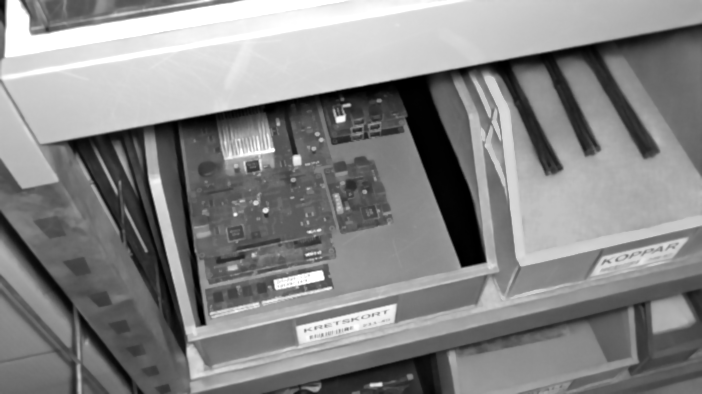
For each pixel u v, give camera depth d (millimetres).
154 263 1198
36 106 332
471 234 691
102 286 485
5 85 317
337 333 703
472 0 344
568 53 933
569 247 670
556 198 804
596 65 897
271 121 865
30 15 320
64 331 782
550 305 740
